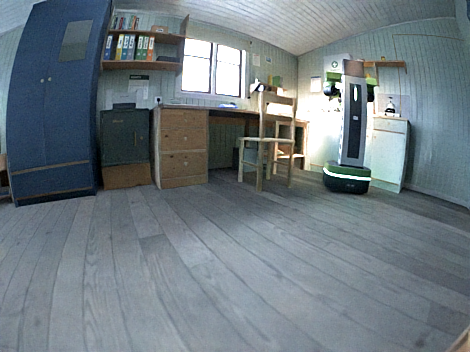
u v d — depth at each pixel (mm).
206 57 2260
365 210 1244
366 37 1884
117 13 1349
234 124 2623
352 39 2096
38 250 554
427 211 1127
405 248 702
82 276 516
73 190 1246
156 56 1841
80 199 1268
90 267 577
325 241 871
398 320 333
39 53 708
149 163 1740
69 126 1114
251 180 2054
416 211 1153
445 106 1210
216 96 2422
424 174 1675
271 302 523
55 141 1063
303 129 2628
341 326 389
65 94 1014
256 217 1159
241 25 2158
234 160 2538
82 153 1237
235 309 497
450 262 465
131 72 1736
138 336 354
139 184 1726
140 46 1489
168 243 838
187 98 2216
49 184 1092
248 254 788
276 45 2736
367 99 1546
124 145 1551
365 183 1545
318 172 2647
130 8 1385
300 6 1643
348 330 368
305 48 2760
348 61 1371
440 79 1150
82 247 688
